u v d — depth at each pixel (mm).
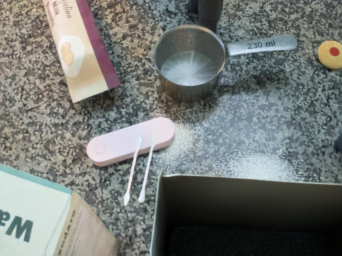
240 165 503
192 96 517
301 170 499
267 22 587
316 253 444
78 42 505
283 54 565
